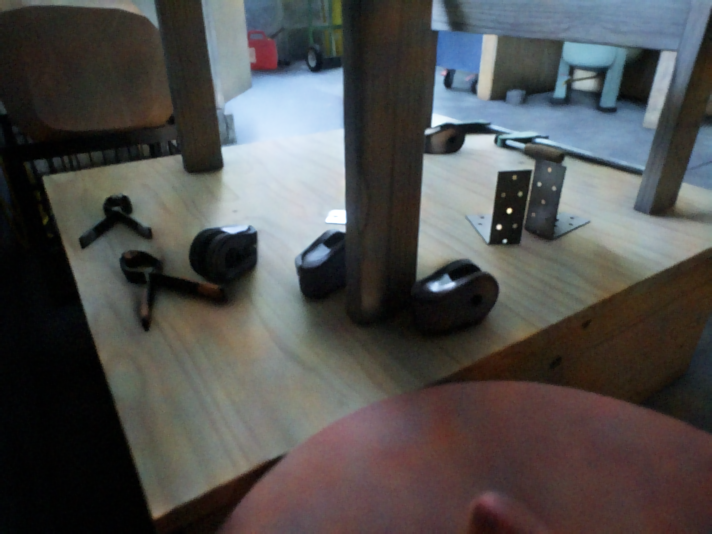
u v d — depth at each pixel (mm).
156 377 405
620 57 2502
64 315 1014
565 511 225
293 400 382
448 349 435
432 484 238
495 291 460
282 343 443
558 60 3054
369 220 416
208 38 1947
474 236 631
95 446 724
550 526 219
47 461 701
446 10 921
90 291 520
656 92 2254
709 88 633
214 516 368
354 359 424
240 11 2331
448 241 619
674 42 625
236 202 734
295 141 1023
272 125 2380
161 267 564
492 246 607
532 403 284
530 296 509
